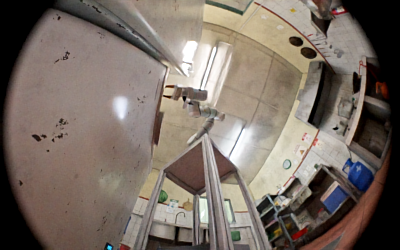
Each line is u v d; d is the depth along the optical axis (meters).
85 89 0.121
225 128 2.708
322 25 0.367
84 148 0.147
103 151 0.214
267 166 2.972
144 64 0.295
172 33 0.277
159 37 0.218
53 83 0.056
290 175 2.029
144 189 2.393
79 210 0.113
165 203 2.238
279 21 0.909
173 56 0.404
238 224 2.060
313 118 1.502
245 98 2.423
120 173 0.321
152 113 0.547
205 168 0.441
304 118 1.585
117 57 0.168
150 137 0.625
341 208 0.510
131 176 0.430
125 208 0.376
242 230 1.897
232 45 1.934
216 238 0.184
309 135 1.771
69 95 0.091
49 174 0.061
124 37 0.200
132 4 0.077
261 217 1.972
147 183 2.598
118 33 0.169
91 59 0.107
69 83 0.084
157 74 0.436
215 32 1.841
